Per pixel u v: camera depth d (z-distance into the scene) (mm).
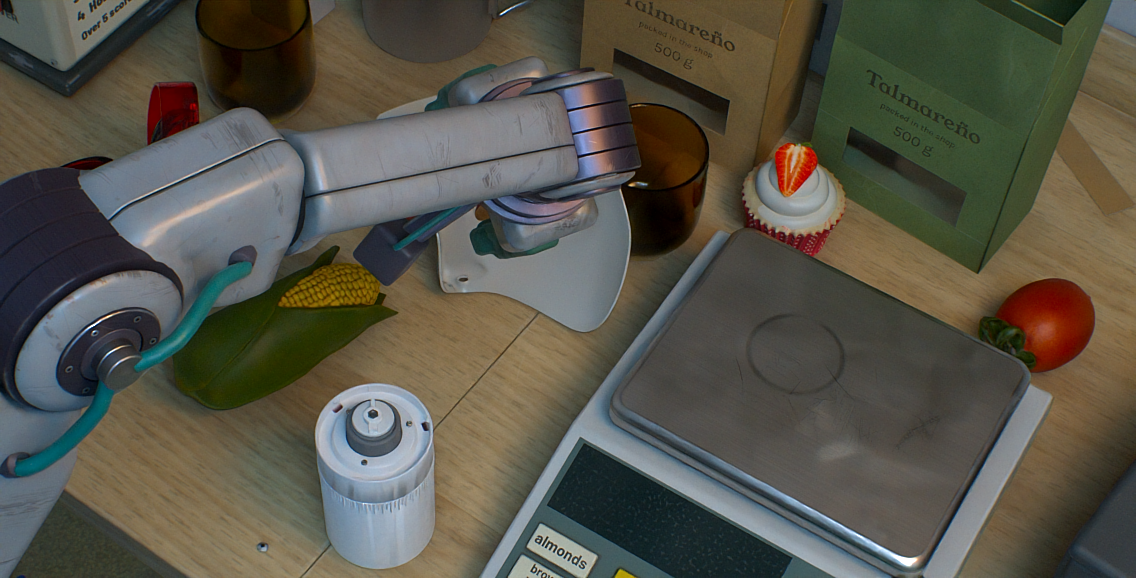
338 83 1288
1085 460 1123
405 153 668
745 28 1150
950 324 1183
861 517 989
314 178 639
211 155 623
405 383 1135
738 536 1007
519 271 1177
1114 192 1258
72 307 580
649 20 1193
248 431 1108
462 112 693
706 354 1051
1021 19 1040
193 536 1062
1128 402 1151
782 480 1001
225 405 1087
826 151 1227
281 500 1080
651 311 1178
